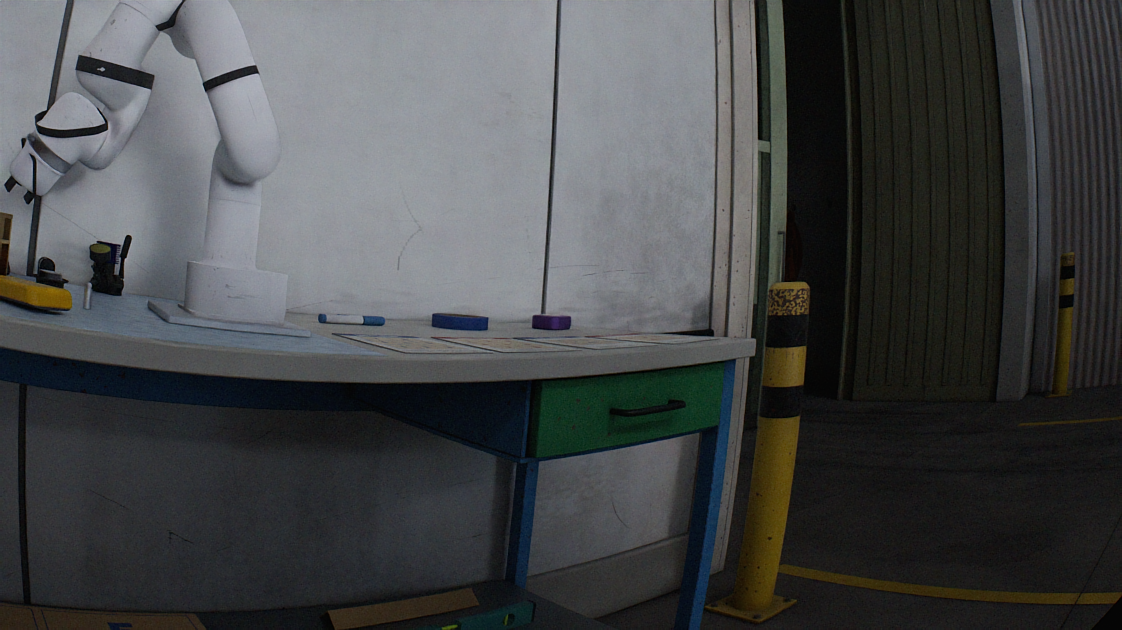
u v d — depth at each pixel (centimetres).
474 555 158.5
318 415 149.2
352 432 152.1
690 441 204.0
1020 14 480.9
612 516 182.7
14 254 125.0
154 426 130.4
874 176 539.6
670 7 236.9
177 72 151.6
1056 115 446.8
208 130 152.5
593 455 184.1
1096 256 388.1
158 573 120.3
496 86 193.9
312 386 145.4
